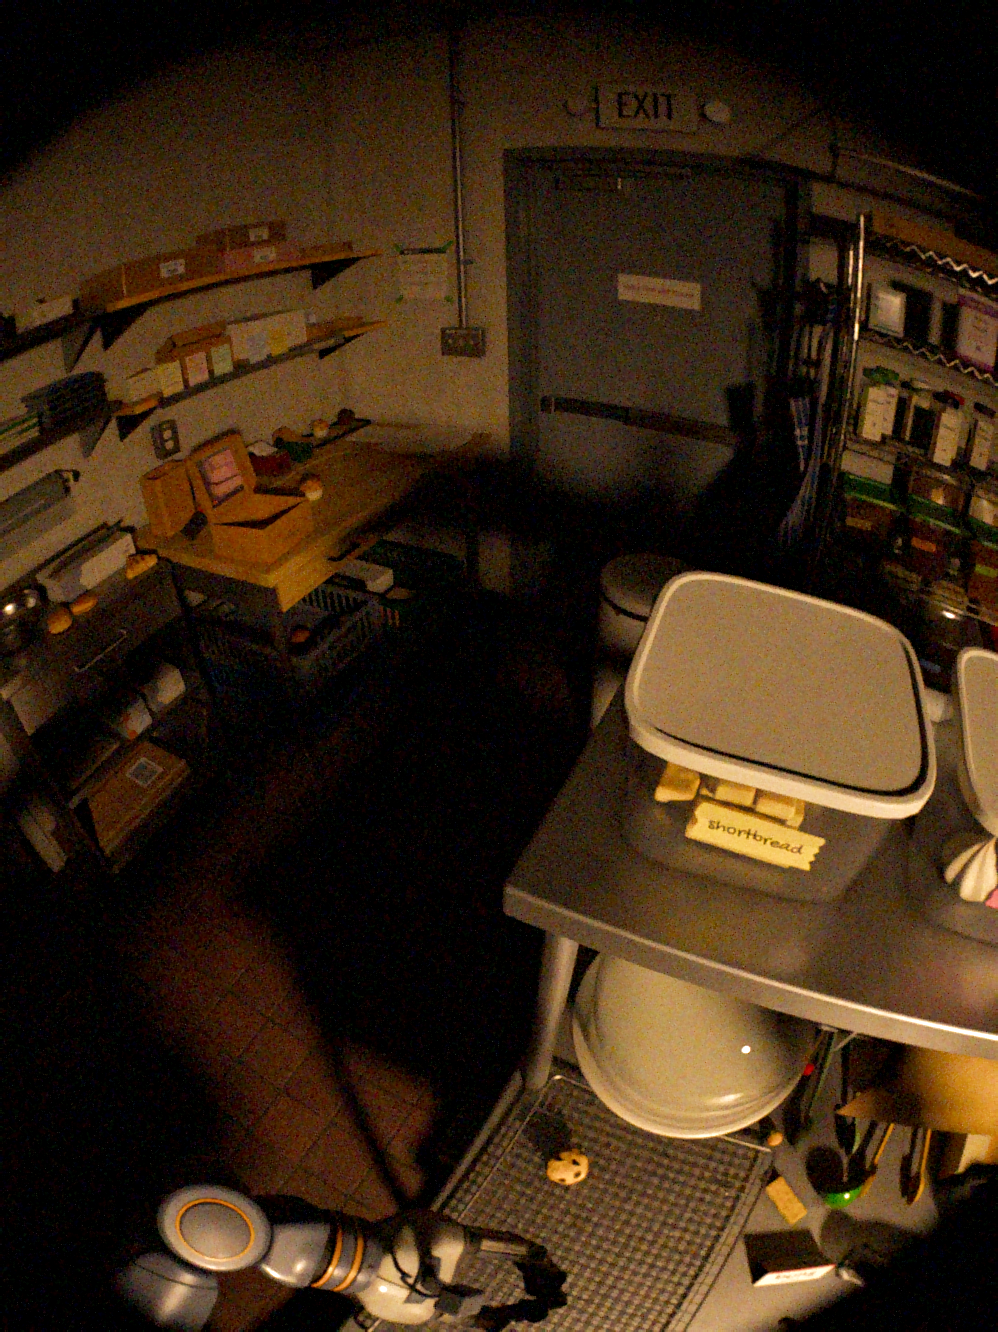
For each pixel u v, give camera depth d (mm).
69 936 1688
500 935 1764
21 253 1076
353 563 2755
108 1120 1224
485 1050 1488
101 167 1130
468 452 2273
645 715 300
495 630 2926
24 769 1640
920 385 1252
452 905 1849
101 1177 1076
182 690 1901
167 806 1953
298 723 1948
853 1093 555
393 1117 1337
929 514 1383
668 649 339
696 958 300
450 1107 1361
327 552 1808
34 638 1414
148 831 1868
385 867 1962
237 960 1686
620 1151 566
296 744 2060
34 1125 1144
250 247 1567
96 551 1602
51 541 1603
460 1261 266
